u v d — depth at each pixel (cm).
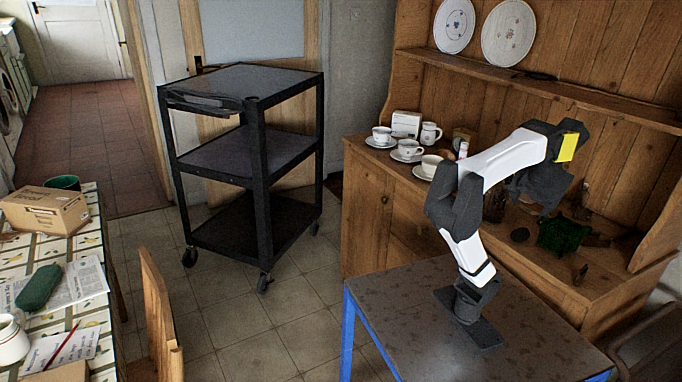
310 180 326.4
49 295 108.9
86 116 463.1
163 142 271.2
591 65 122.7
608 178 126.0
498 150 73.1
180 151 277.0
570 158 78.4
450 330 93.4
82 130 424.4
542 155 75.7
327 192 319.9
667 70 106.8
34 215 131.4
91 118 457.6
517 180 94.8
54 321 103.3
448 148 176.5
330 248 256.5
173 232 267.2
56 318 103.9
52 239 133.6
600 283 101.6
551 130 75.2
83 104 501.9
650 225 118.7
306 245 258.6
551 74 134.3
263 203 191.6
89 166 350.1
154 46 238.7
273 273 234.3
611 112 104.5
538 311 99.3
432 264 114.2
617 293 106.1
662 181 113.5
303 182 323.8
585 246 115.3
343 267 218.9
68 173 337.6
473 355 87.4
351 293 104.2
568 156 78.1
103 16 568.0
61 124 438.5
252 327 198.9
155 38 237.1
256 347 188.5
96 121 449.4
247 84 195.3
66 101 510.9
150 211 289.0
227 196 295.0
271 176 193.2
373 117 347.7
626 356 137.8
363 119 343.3
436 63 155.2
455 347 89.2
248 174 195.8
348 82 319.2
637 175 118.6
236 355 184.3
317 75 213.9
